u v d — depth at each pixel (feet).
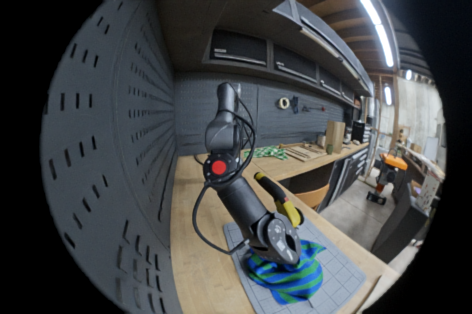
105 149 0.313
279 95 3.830
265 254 0.584
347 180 5.100
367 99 6.065
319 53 2.682
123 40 0.252
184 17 0.672
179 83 2.588
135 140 0.656
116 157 0.403
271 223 0.598
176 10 0.524
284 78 3.244
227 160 0.713
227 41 2.150
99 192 0.226
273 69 2.802
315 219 1.209
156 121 1.220
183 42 1.203
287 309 0.272
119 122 0.439
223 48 2.184
